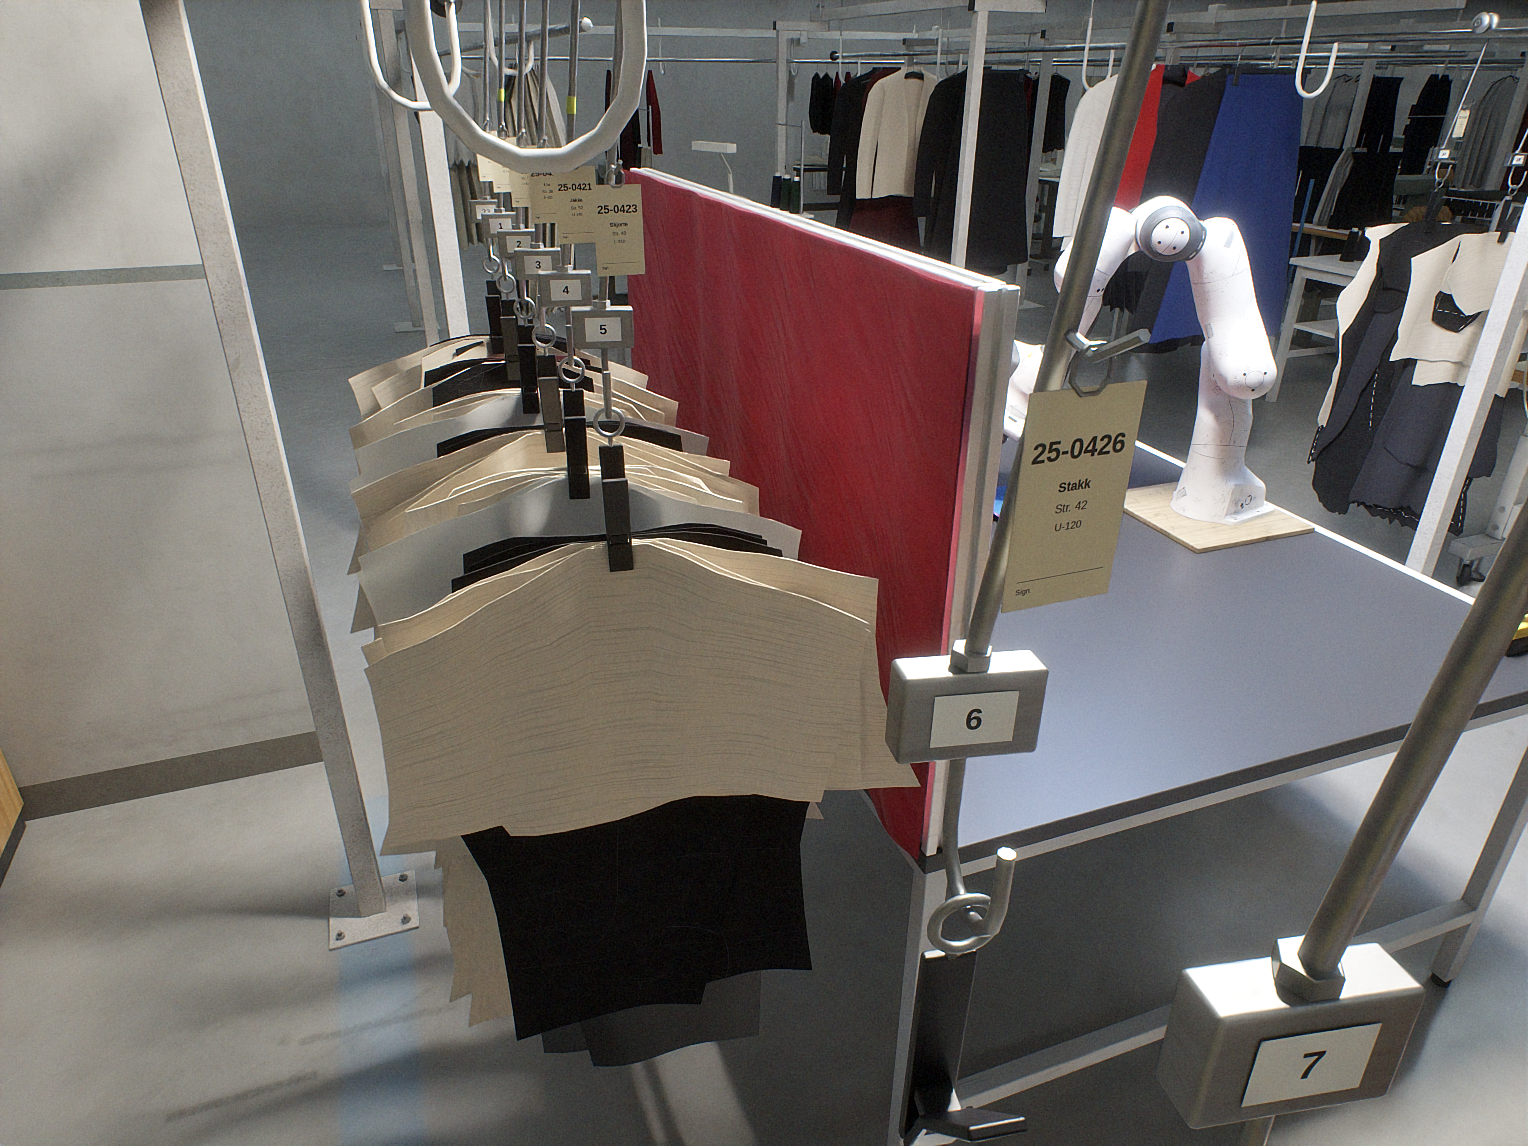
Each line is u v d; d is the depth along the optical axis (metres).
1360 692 1.584
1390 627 1.772
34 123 1.857
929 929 0.352
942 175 5.102
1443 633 1.754
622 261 0.813
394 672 0.879
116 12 1.832
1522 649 1.694
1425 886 2.243
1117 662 1.661
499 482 1.059
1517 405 5.563
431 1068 1.819
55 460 2.106
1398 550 3.842
